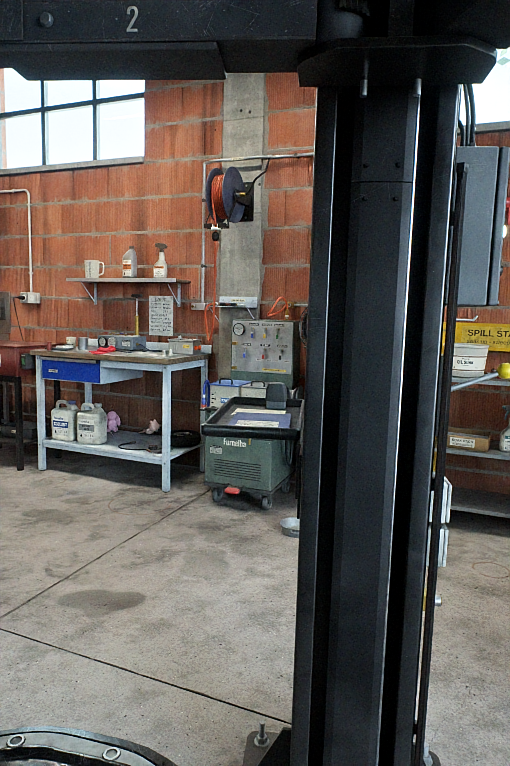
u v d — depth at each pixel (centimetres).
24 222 461.3
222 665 189.7
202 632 208.7
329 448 128.9
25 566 257.3
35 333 470.1
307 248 370.8
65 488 368.3
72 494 357.0
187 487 377.3
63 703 169.5
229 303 386.5
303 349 379.8
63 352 381.9
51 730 41.9
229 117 379.4
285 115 366.4
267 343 354.8
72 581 244.5
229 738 157.5
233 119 378.5
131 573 253.4
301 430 140.4
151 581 246.5
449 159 104.5
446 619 222.3
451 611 228.4
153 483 383.9
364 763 124.1
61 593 234.1
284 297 381.0
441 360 115.2
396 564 130.6
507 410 306.2
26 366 394.8
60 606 224.0
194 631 209.2
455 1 82.4
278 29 89.6
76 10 91.9
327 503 130.7
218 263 396.9
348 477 116.2
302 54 93.5
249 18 89.8
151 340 426.1
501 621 221.9
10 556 267.0
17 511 325.2
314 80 100.9
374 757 123.9
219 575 253.8
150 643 201.0
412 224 120.4
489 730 163.3
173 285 413.2
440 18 86.7
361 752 123.8
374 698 121.9
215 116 385.7
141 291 424.7
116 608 223.6
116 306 435.1
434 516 112.9
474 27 84.4
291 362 350.4
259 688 178.7
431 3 90.8
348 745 124.0
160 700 171.9
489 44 88.8
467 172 104.9
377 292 110.7
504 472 338.8
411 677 118.6
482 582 254.0
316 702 137.5
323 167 107.4
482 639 209.2
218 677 183.4
